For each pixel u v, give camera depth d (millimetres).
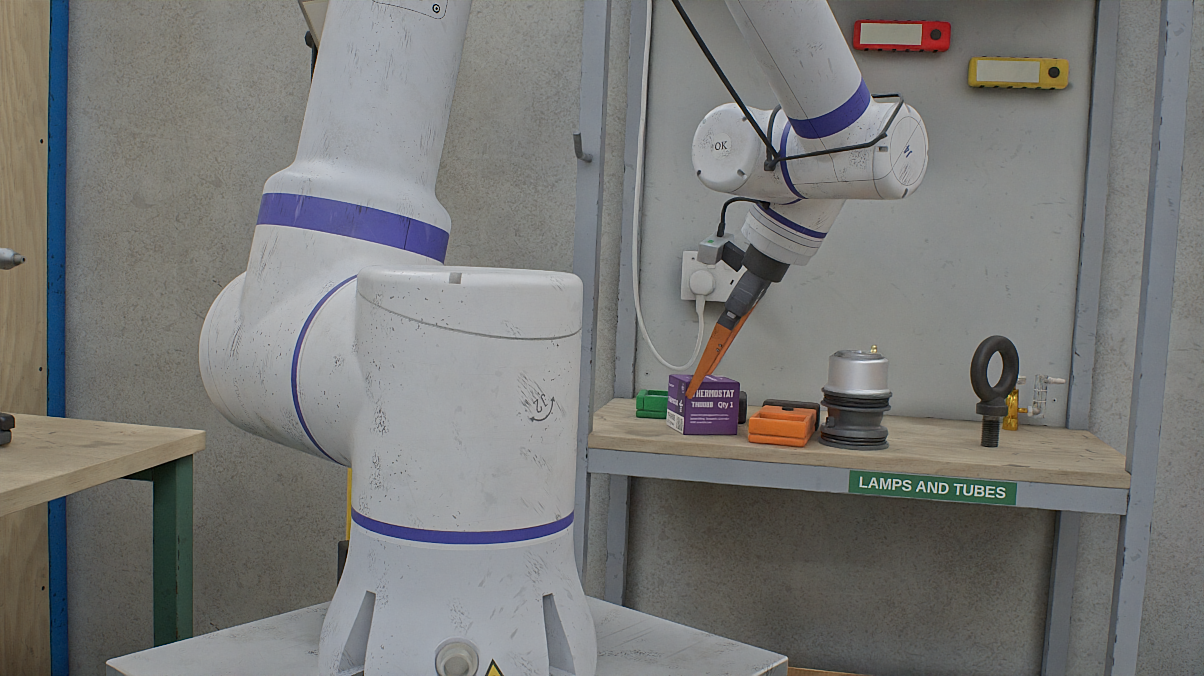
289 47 1857
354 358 747
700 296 1673
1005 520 1694
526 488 724
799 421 1391
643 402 1562
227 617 1964
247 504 1938
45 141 1895
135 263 1944
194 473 1954
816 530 1751
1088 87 1598
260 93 1873
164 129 1913
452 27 906
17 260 1221
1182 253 1615
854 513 1737
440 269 750
